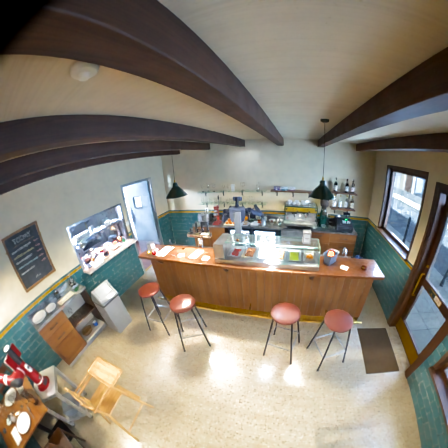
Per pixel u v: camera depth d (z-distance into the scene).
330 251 2.169
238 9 0.200
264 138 3.400
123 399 1.426
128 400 1.435
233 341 2.437
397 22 0.144
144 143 1.911
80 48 0.093
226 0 0.164
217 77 0.464
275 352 2.265
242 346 2.362
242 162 3.817
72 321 1.847
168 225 4.764
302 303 2.548
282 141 3.156
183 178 4.210
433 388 1.059
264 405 1.608
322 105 1.039
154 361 2.023
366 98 0.749
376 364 1.889
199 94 0.511
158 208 4.267
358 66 0.433
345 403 1.518
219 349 2.307
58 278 1.782
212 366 2.061
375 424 1.197
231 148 3.706
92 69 0.245
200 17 0.212
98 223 4.444
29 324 1.163
